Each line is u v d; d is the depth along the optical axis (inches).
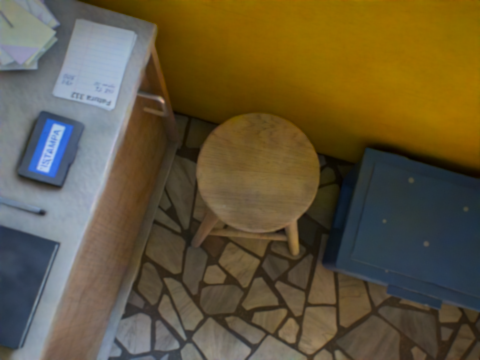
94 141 35.55
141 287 66.63
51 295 33.70
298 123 61.41
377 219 56.66
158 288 66.66
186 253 67.55
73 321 45.72
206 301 66.52
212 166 51.59
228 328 66.04
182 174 69.33
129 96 36.17
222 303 66.52
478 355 66.22
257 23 41.59
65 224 34.51
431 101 46.11
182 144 70.09
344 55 42.56
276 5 38.28
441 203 57.15
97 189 34.98
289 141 52.25
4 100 35.90
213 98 61.52
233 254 67.64
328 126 59.50
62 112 35.85
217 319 66.20
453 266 55.98
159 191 65.28
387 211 56.84
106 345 61.90
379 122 54.08
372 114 52.58
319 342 65.99
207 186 51.20
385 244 56.21
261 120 52.52
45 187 34.91
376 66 42.81
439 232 56.58
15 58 35.06
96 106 35.97
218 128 52.27
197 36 46.91
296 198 51.23
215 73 53.98
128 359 65.10
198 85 58.79
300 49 43.70
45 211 34.49
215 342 65.67
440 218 56.85
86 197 34.86
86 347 54.11
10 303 32.70
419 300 55.53
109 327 62.26
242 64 49.91
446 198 57.26
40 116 35.13
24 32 35.40
